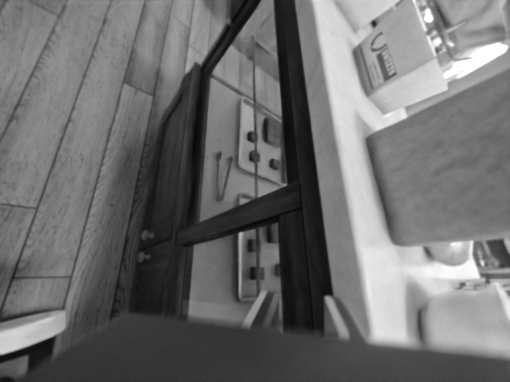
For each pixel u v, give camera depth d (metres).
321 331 0.177
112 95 0.948
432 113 0.186
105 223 0.801
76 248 0.728
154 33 1.193
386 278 0.168
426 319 0.181
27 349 0.505
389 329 0.148
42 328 0.511
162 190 0.704
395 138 0.207
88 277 0.727
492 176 0.155
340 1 0.319
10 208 0.654
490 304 0.152
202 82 0.677
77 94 0.859
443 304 0.173
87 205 0.780
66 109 0.820
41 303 0.641
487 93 0.161
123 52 1.040
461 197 0.166
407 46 0.253
